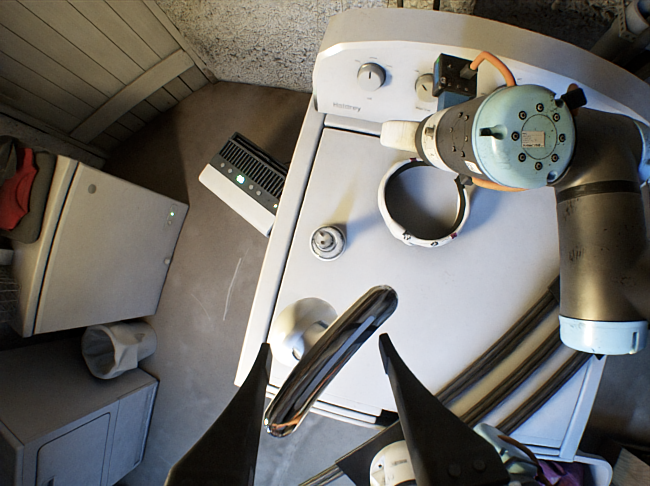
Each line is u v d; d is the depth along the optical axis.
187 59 1.438
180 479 0.072
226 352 1.536
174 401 1.553
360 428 1.387
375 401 0.463
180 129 1.736
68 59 1.052
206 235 1.623
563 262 0.177
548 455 0.401
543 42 0.327
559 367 0.418
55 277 0.899
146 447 1.551
